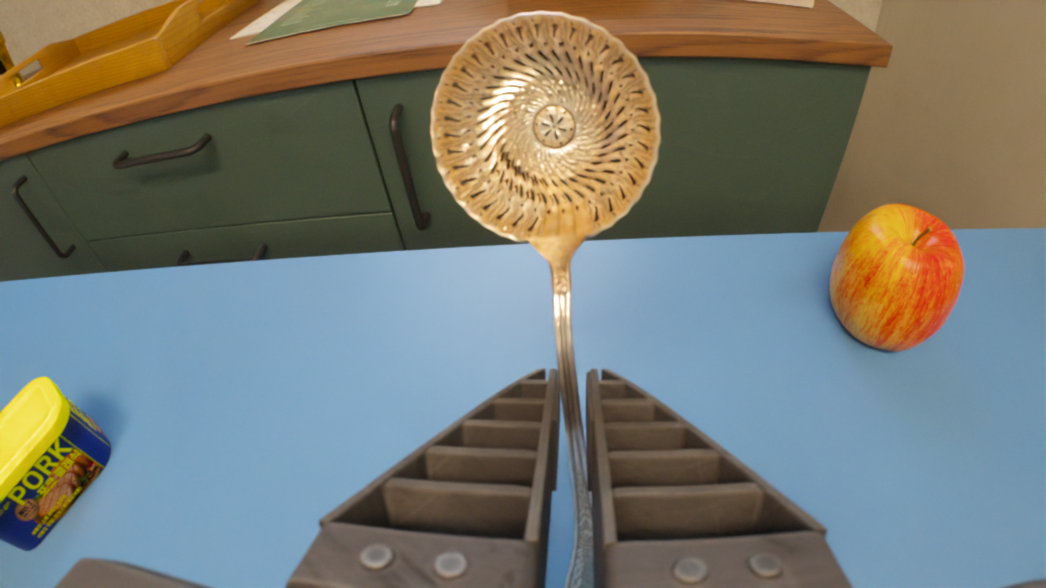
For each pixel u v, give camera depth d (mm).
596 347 275
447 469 90
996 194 545
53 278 365
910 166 746
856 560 178
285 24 558
